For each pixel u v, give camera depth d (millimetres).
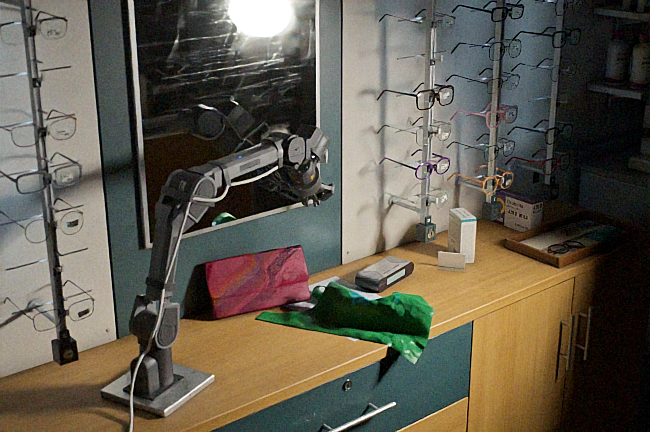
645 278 2774
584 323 2620
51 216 1803
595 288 2609
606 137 3209
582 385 2701
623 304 2731
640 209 2977
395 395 2173
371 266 2425
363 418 2065
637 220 2995
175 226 1836
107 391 1892
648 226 2968
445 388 2288
